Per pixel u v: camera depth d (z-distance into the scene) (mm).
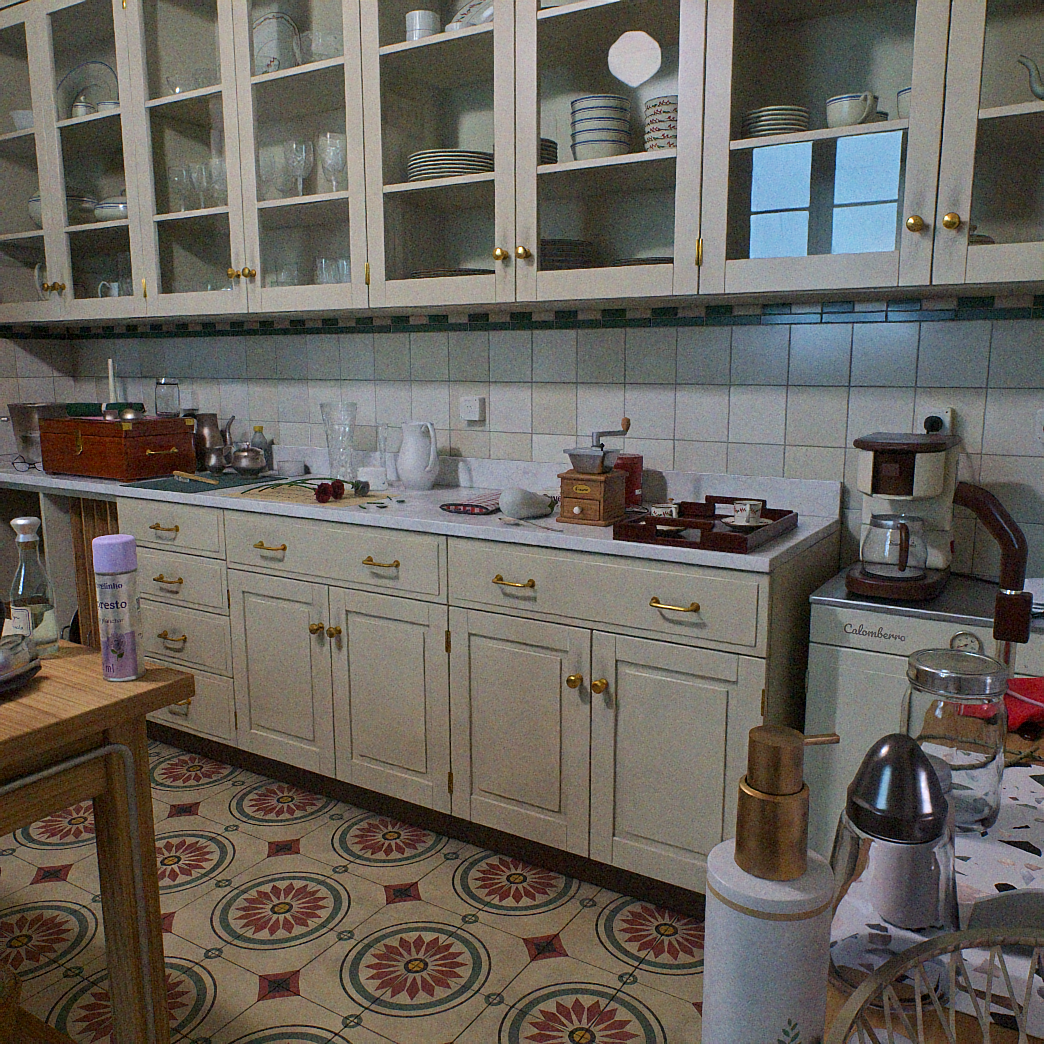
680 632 1988
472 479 2876
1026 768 856
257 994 1909
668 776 2064
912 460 1865
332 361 3149
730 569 1917
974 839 731
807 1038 414
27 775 1216
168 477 3147
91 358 3847
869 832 534
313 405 3225
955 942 483
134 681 1337
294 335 3226
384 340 3017
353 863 2402
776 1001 407
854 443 1927
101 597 1315
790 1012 408
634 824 2130
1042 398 2060
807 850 437
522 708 2249
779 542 2009
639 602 2030
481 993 1910
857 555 2324
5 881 2325
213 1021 1831
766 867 410
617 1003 1878
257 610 2702
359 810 2683
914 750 533
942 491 1980
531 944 2068
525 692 2237
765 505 2208
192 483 2971
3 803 1209
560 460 2736
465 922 2151
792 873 410
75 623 3367
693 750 2022
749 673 1923
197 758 3036
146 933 1395
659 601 2002
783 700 2030
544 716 2218
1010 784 824
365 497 2671
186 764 2992
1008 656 1242
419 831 2563
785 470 2388
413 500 2620
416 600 2378
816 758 2017
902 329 2191
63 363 3884
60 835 2549
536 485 2756
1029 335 2055
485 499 2451
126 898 1364
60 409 3536
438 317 2890
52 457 3199
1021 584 1224
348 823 2609
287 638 2652
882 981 453
